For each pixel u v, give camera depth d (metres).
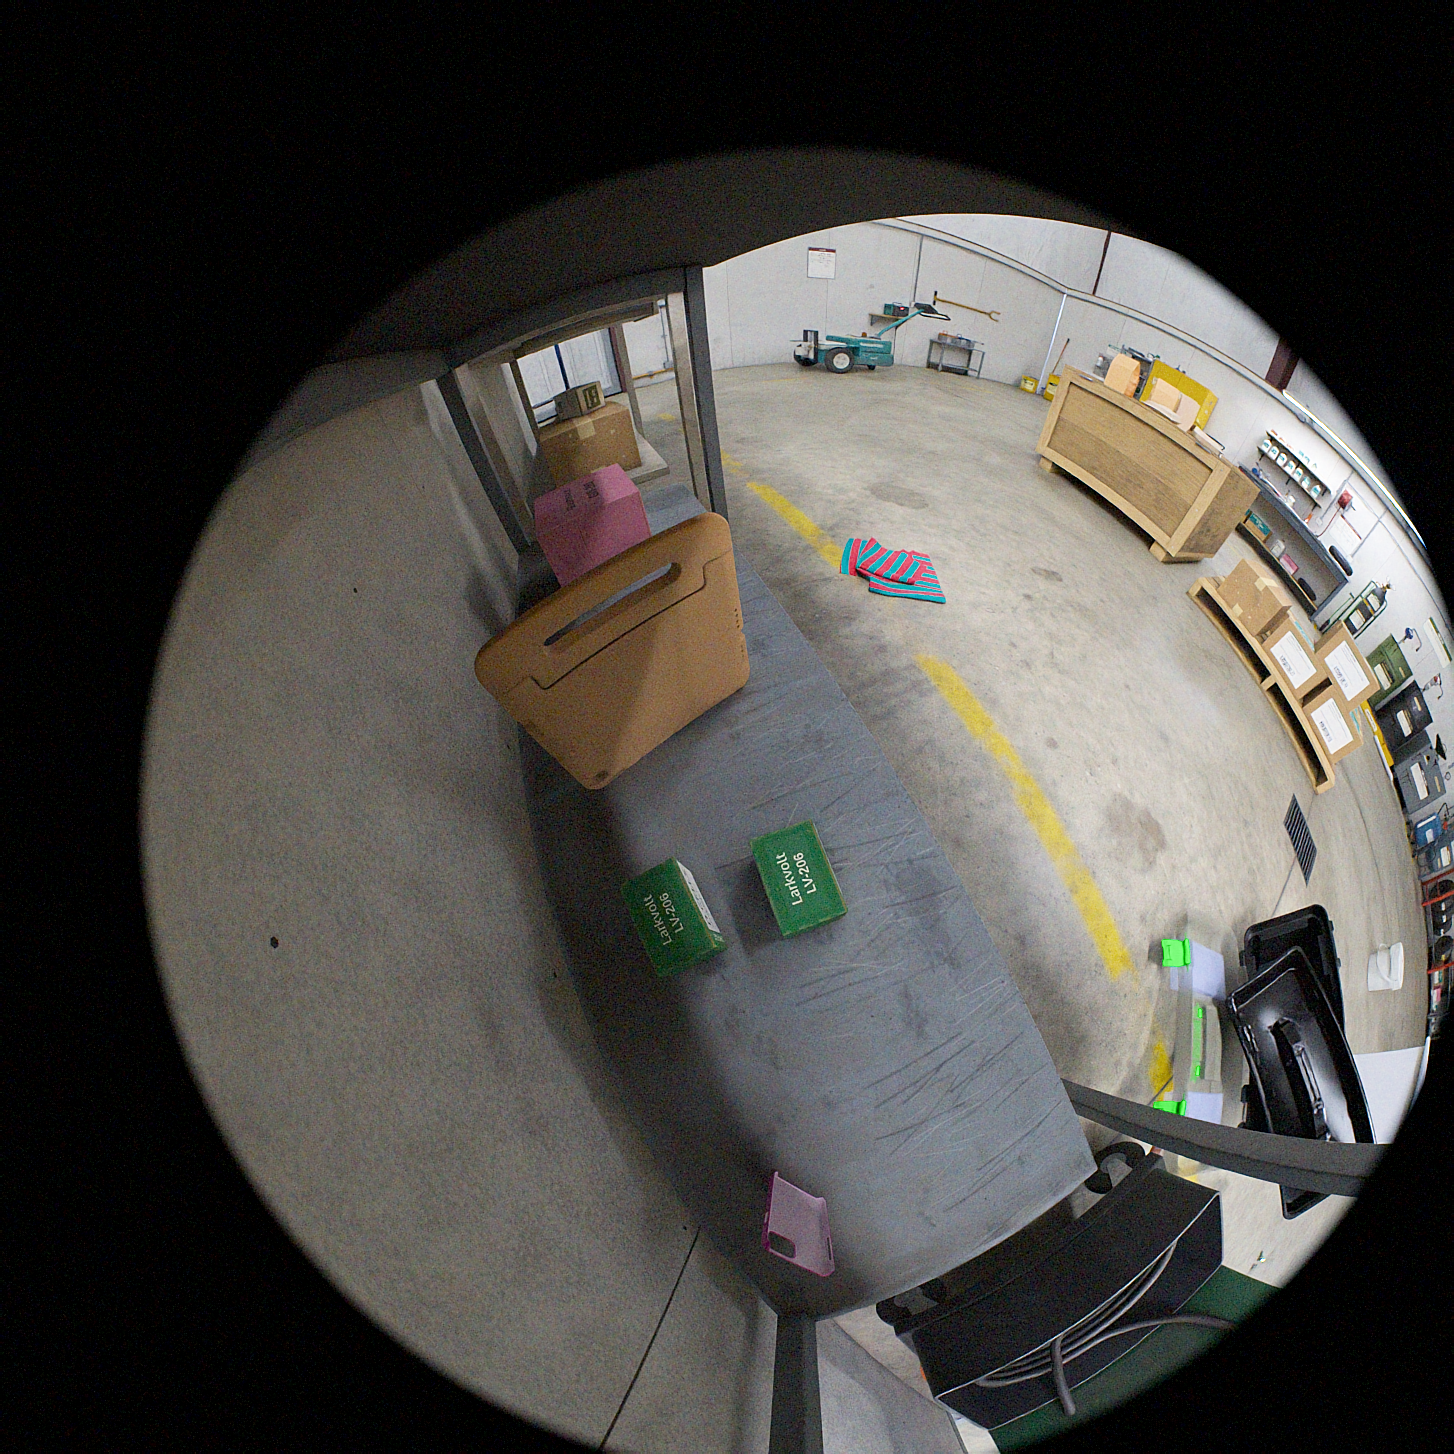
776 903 0.392
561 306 0.230
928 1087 0.381
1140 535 1.392
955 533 1.143
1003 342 2.713
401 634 0.309
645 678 0.412
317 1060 0.083
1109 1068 0.575
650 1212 0.308
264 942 0.075
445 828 0.345
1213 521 0.969
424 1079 0.169
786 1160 0.347
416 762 0.317
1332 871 0.710
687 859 0.472
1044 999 0.638
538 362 1.630
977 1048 0.396
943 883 0.467
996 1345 0.154
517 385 0.839
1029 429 2.038
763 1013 0.412
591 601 0.290
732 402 1.869
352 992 0.142
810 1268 0.195
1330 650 0.593
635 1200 0.304
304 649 0.141
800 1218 0.272
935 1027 0.407
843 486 1.247
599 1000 0.407
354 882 0.184
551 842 0.474
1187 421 0.808
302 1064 0.069
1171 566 1.306
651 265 0.199
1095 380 0.857
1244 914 0.677
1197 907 0.692
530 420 1.068
